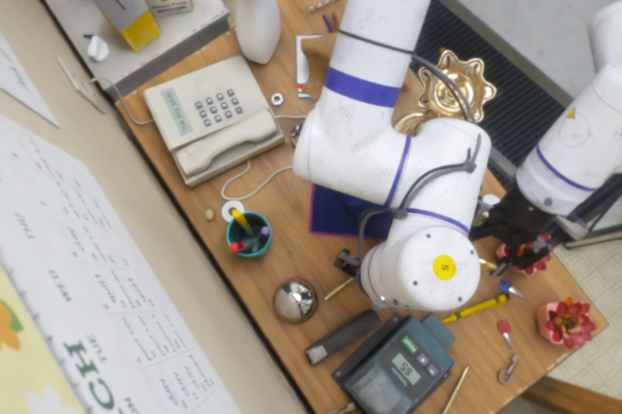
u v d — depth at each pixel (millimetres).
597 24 766
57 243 361
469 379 955
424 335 930
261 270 992
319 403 947
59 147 538
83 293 348
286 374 1038
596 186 690
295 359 961
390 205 697
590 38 786
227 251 999
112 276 424
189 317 596
